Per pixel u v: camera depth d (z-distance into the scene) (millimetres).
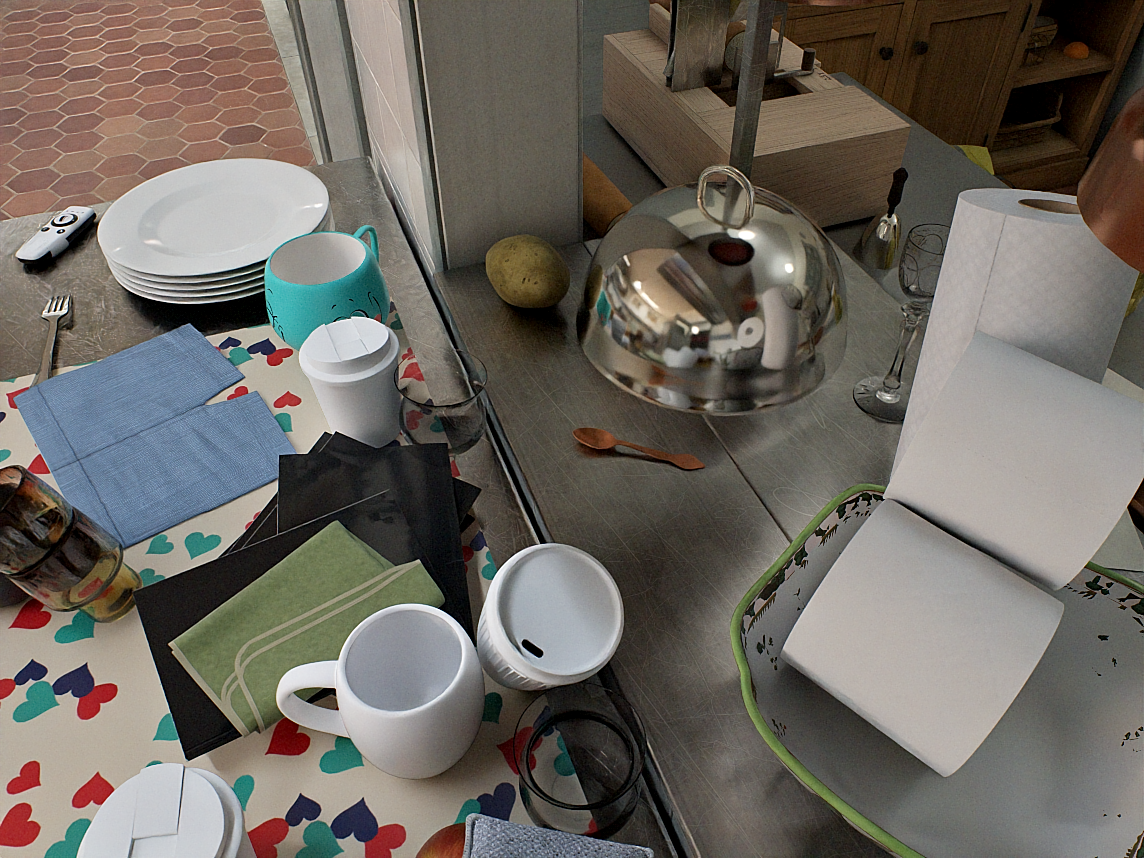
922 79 2491
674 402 801
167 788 503
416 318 1004
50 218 1162
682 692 603
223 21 4103
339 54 2130
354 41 1204
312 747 641
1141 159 361
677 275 765
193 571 690
